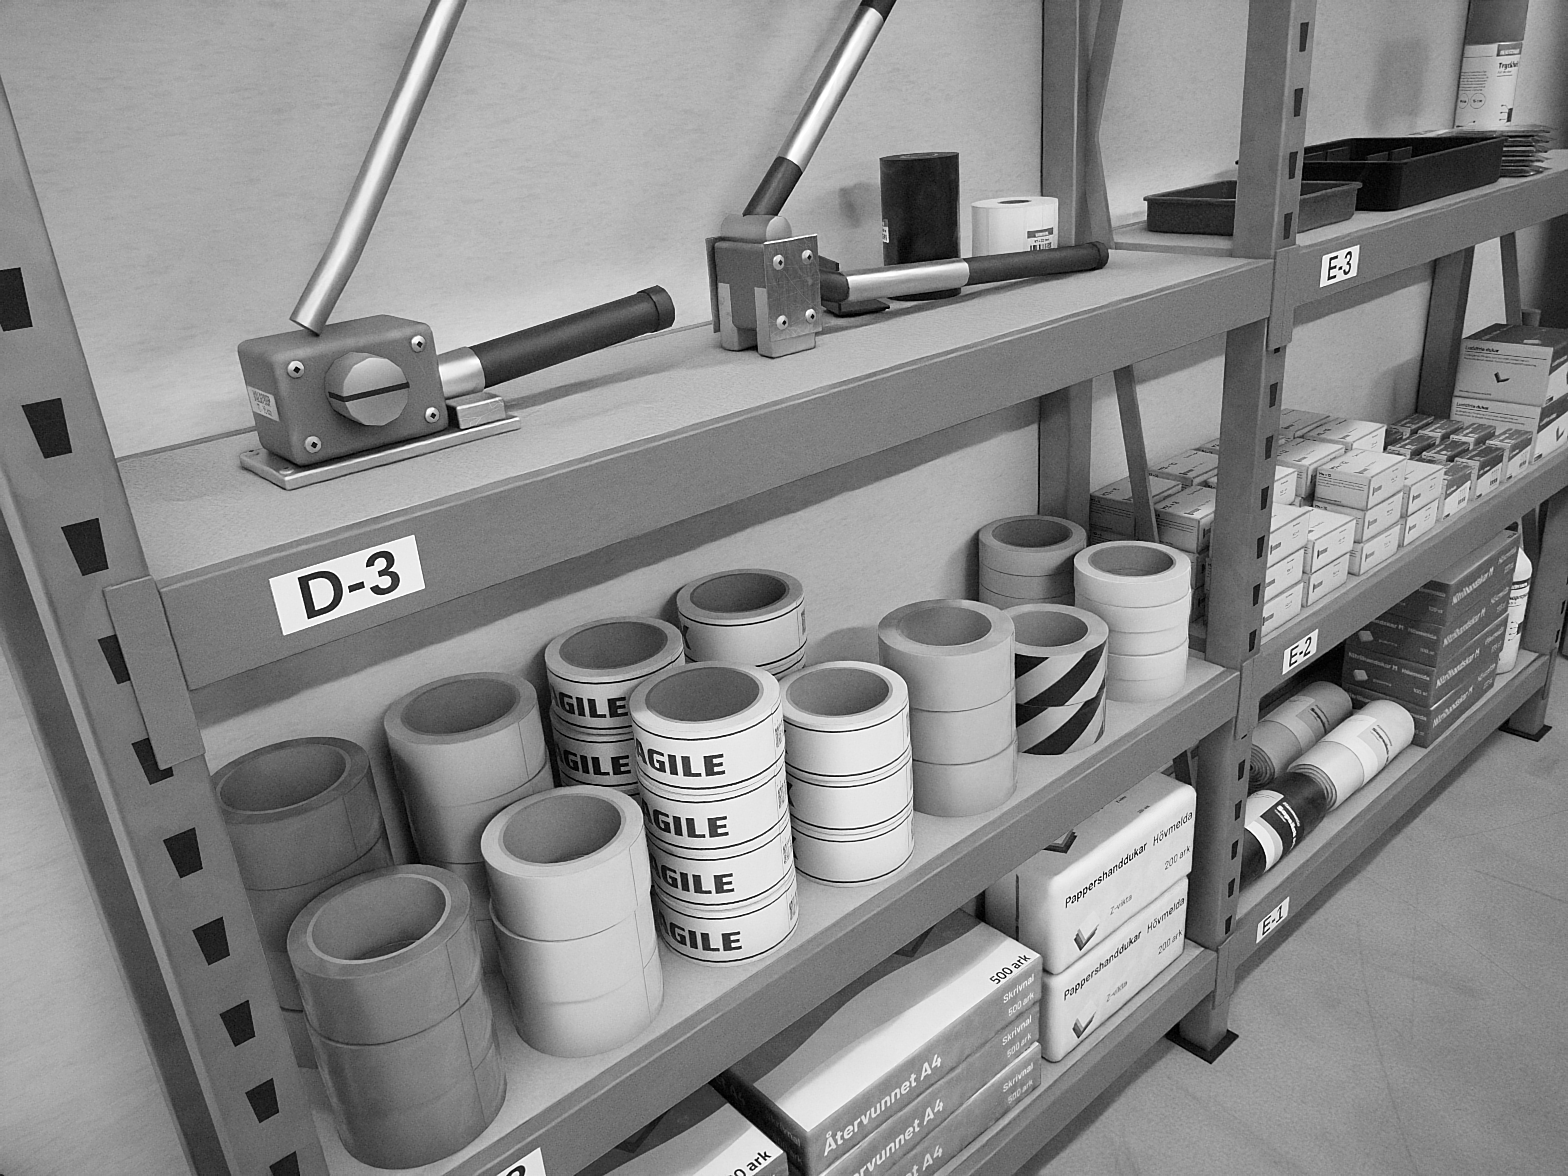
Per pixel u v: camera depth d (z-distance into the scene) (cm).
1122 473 144.7
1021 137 118.2
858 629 120.6
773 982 85.7
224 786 77.8
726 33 93.3
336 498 62.1
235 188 73.4
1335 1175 125.6
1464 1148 127.4
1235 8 136.2
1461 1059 138.3
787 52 97.5
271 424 65.5
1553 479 170.9
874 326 92.1
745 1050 85.5
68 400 48.2
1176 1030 144.8
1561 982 148.0
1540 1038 140.3
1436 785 187.6
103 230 69.4
